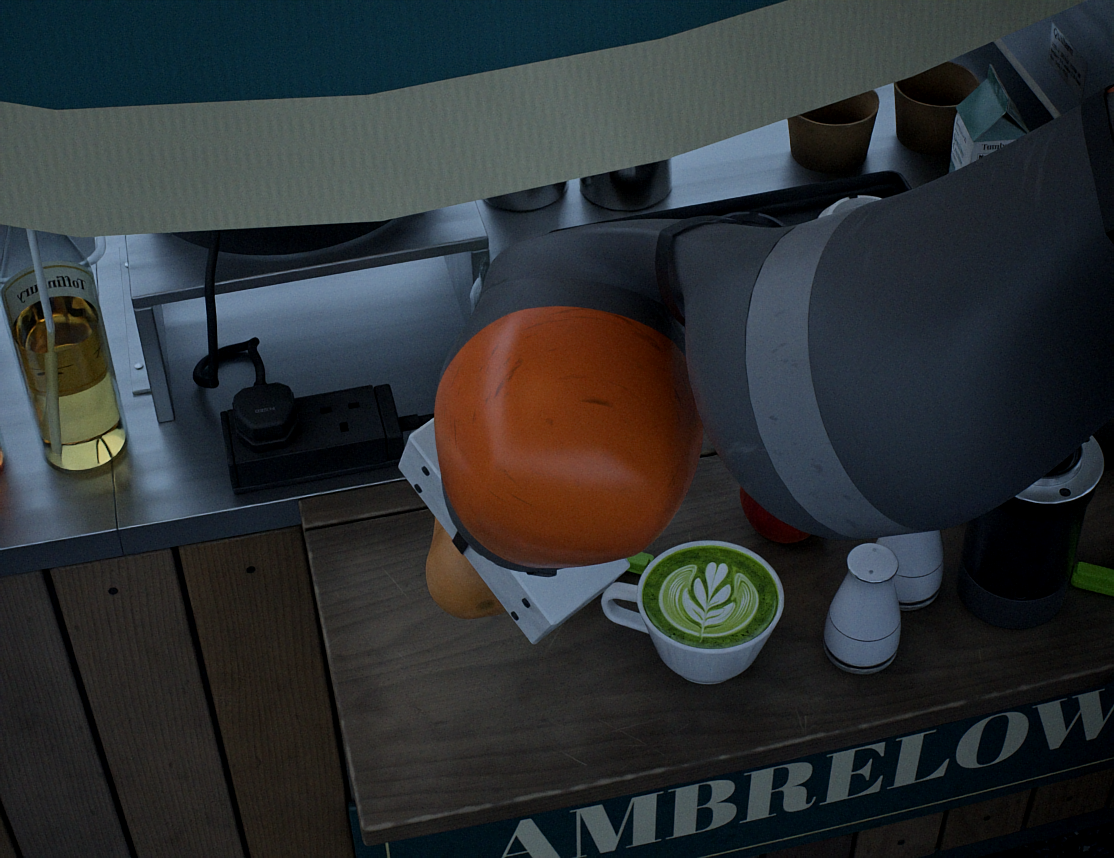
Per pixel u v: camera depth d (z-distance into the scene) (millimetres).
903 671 1257
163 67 155
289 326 1589
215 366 1456
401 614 1335
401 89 161
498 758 1232
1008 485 706
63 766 1599
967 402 683
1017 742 1820
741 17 167
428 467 1063
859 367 699
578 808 1745
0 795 1611
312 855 1740
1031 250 674
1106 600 1286
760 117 174
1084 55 1544
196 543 1459
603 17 163
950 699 1235
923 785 1835
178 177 160
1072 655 1252
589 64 165
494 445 841
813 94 174
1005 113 1559
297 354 1560
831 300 711
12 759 1582
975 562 1263
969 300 681
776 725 1233
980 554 1253
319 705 1603
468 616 1194
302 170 162
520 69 163
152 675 1543
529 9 160
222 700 1577
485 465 844
